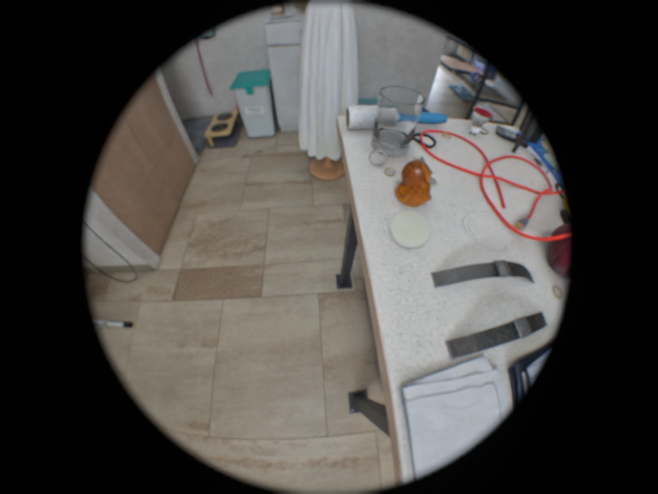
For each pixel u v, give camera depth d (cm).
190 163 153.6
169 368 87.3
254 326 99.1
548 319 22.6
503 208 32.5
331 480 67.2
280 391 84.9
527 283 25.4
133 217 97.6
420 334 22.3
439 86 264.4
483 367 19.7
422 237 28.9
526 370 18.9
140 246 102.0
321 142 122.9
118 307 101.0
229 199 142.8
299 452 73.0
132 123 91.7
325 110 109.5
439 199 33.1
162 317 99.7
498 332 20.0
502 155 41.0
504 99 181.1
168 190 127.3
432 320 23.1
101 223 76.9
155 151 113.6
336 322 100.6
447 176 36.2
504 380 19.4
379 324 23.0
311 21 80.8
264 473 67.8
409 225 29.8
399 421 18.0
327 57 90.2
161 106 115.0
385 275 26.0
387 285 25.4
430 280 25.7
